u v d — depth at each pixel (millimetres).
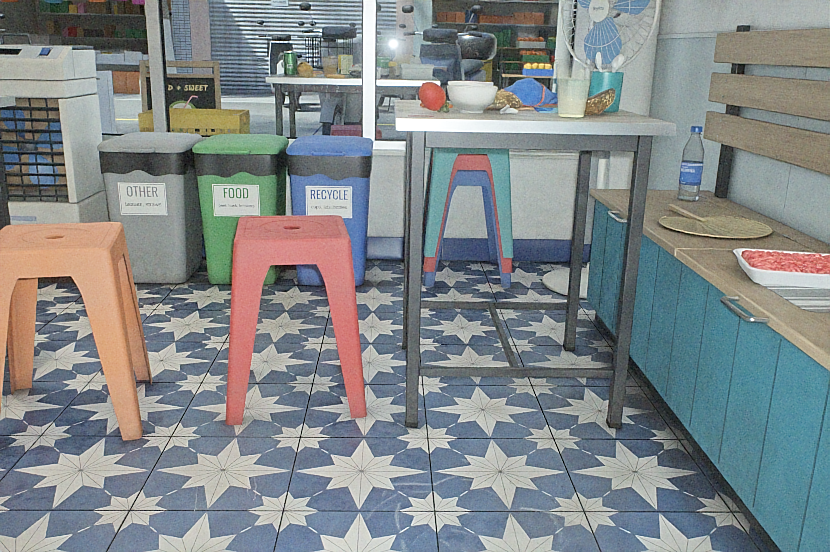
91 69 2996
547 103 2046
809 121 1981
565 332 2369
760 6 2258
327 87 3587
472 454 1753
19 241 1730
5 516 1486
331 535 1451
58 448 1737
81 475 1632
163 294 2815
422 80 3559
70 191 2859
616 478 1669
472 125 1639
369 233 3319
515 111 1798
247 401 1988
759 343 1425
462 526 1488
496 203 2914
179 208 2851
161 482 1613
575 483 1645
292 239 1800
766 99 2098
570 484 1641
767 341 1395
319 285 2958
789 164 2077
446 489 1612
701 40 2676
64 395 1997
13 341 1975
